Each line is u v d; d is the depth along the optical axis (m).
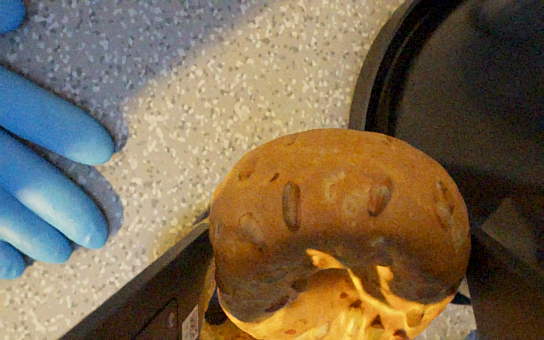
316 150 0.099
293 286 0.113
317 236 0.095
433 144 0.182
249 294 0.115
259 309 0.122
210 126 0.235
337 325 0.140
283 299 0.123
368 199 0.091
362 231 0.092
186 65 0.228
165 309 0.099
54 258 0.219
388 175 0.094
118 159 0.227
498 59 0.158
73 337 0.067
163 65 0.225
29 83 0.207
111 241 0.232
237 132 0.238
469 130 0.161
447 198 0.101
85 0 0.214
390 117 0.221
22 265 0.219
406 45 0.229
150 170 0.231
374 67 0.227
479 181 0.155
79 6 0.213
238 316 0.126
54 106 0.208
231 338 0.220
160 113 0.228
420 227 0.095
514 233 0.144
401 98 0.212
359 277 0.138
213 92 0.233
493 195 0.149
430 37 0.208
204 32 0.227
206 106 0.233
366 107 0.228
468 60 0.173
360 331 0.137
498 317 0.100
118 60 0.220
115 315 0.076
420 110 0.194
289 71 0.240
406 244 0.095
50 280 0.228
